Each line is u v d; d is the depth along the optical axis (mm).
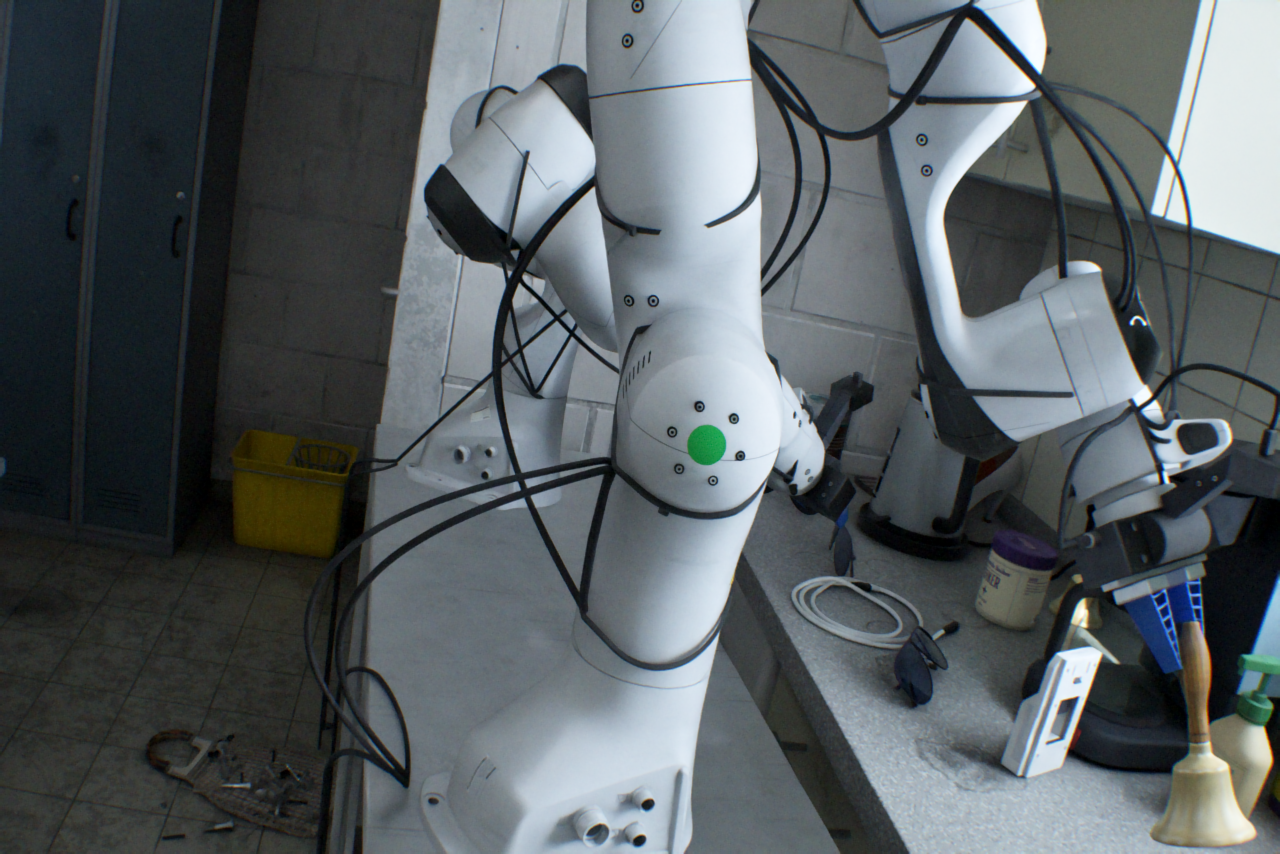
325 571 656
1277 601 1028
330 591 3090
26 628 2519
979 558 1646
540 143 1011
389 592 1110
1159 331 1520
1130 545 764
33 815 1923
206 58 2658
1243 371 1329
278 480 3171
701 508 650
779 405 648
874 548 1590
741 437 622
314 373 3421
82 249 2759
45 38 2581
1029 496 1820
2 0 2534
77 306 2795
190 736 2293
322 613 2957
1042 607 1498
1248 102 1079
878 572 1498
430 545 1243
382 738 863
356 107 3199
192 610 2805
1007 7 651
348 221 3302
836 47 1724
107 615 2675
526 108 1016
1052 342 739
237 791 2137
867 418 1924
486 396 1423
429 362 1790
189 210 2765
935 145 703
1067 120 626
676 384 624
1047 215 1856
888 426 1934
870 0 688
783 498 1727
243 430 3444
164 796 2084
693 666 754
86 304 2796
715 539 699
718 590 741
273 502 3195
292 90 3159
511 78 1674
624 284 739
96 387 2865
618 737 747
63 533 2982
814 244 1817
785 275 1827
